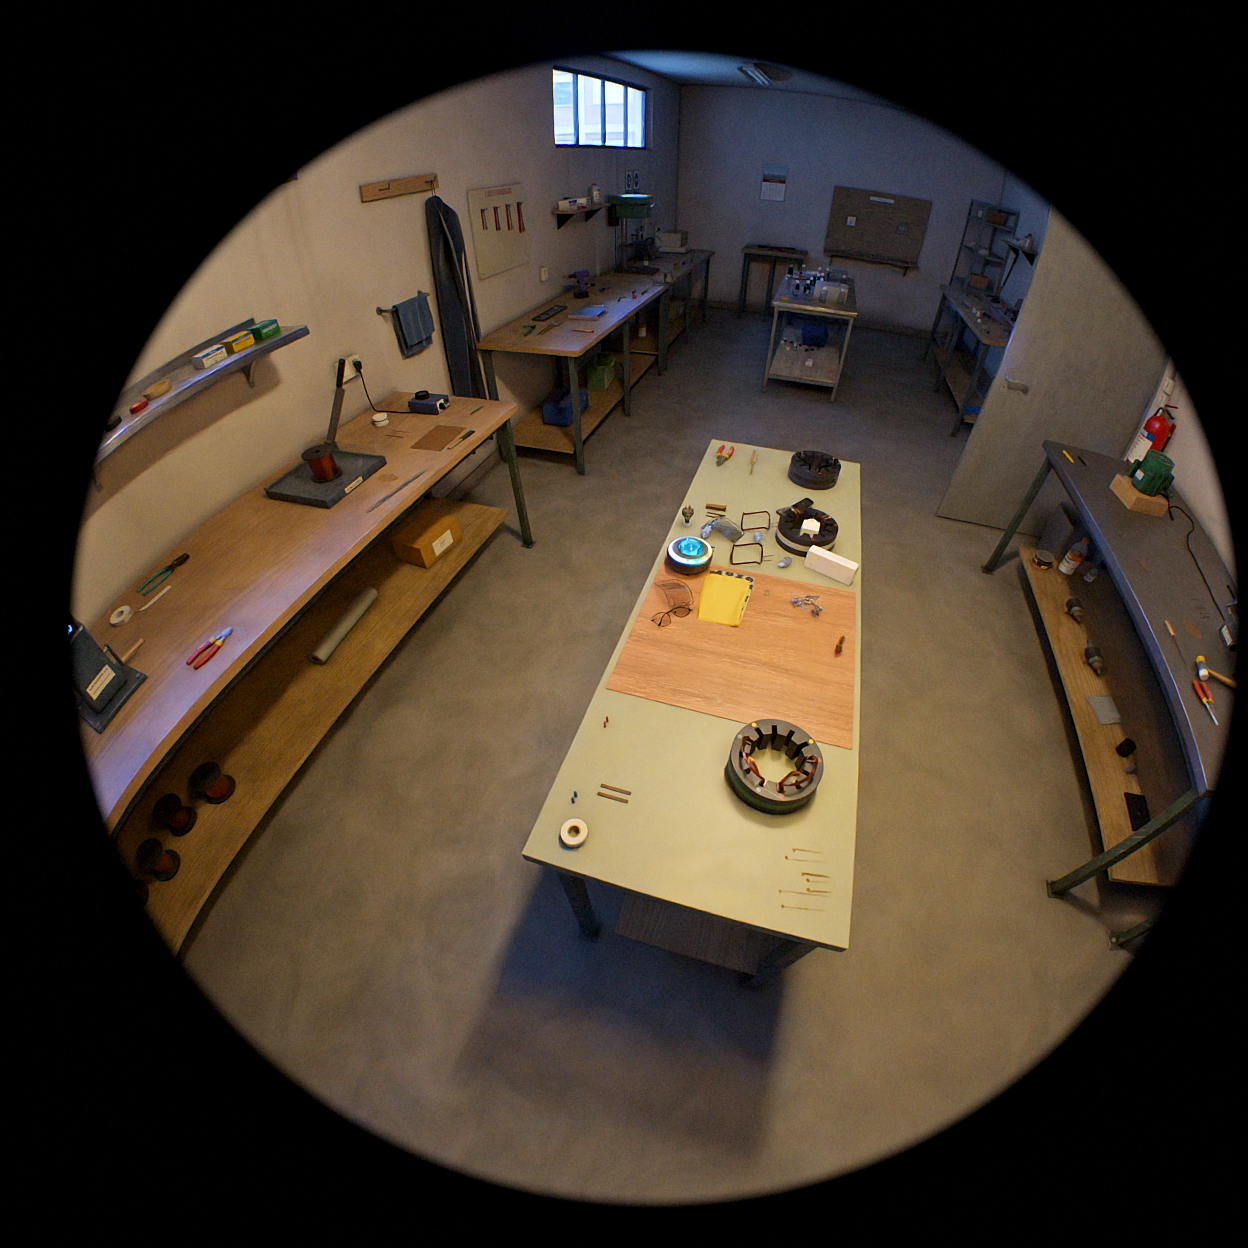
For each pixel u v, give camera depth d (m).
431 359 2.824
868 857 1.842
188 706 1.200
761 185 5.897
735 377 5.157
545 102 2.994
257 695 2.017
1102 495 2.077
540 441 3.685
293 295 1.865
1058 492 3.071
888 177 5.412
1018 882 1.756
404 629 2.302
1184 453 2.138
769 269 6.622
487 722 2.224
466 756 2.105
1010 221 4.862
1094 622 2.438
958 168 5.039
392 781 2.012
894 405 4.820
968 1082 1.300
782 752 1.168
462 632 2.594
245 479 1.910
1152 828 1.300
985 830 1.906
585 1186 1.133
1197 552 1.821
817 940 0.892
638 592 2.833
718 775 1.125
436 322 2.773
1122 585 1.676
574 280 4.243
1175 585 1.650
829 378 4.708
